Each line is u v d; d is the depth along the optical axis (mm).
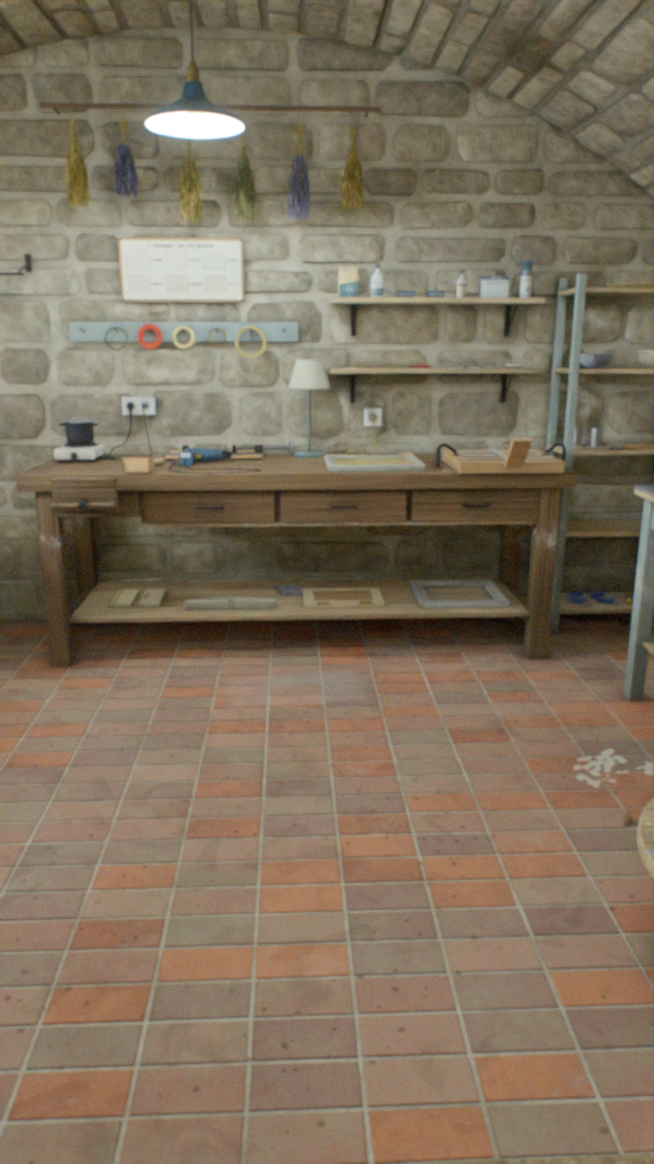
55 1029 1746
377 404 4116
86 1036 1728
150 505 3532
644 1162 1463
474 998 1829
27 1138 1506
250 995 1841
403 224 3900
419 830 2463
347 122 3781
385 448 4181
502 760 2879
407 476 3510
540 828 2472
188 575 4331
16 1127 1527
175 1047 1700
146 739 3032
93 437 3917
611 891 2187
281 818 2524
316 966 1922
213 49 3665
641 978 1887
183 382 4047
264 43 3666
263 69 3699
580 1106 1569
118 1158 1472
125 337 3952
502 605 3842
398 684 3523
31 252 3856
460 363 4084
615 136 3563
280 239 3889
